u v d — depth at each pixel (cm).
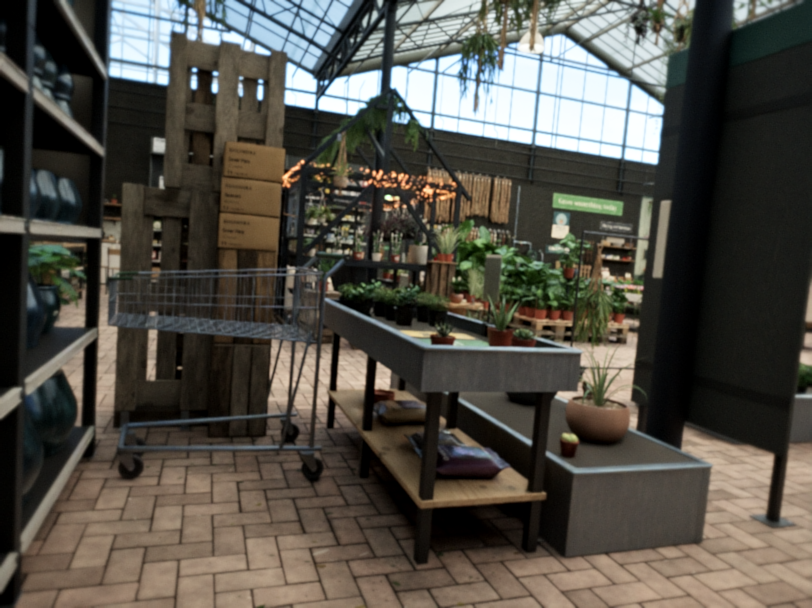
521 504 237.5
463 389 188.2
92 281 259.9
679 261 290.4
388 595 177.0
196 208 313.2
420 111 1462.7
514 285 997.1
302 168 688.7
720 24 280.5
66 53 220.6
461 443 247.9
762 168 265.2
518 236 1581.0
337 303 313.5
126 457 244.4
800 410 389.1
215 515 220.4
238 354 307.5
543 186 1590.6
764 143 264.9
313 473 262.1
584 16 1247.7
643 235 1715.7
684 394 296.5
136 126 1253.3
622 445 243.2
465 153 1517.2
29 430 182.1
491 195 1542.6
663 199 322.0
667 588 193.7
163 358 326.8
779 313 254.0
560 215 1616.4
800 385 430.7
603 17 1474.7
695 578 202.2
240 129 325.8
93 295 260.6
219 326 270.7
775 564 216.6
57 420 222.5
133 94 1254.1
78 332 245.7
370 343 240.7
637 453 233.8
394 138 1451.5
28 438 180.0
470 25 1282.1
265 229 305.6
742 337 270.8
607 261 1683.4
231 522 215.8
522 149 1569.6
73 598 163.6
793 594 196.3
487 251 1081.8
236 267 302.8
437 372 184.6
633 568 205.2
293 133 1350.4
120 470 244.6
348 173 707.6
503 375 192.5
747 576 206.1
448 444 243.8
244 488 247.1
